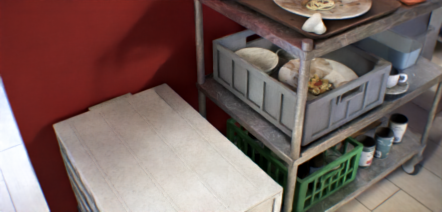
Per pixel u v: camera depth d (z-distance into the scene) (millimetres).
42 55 1191
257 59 1465
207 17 1484
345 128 1233
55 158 1380
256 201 1025
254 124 1272
